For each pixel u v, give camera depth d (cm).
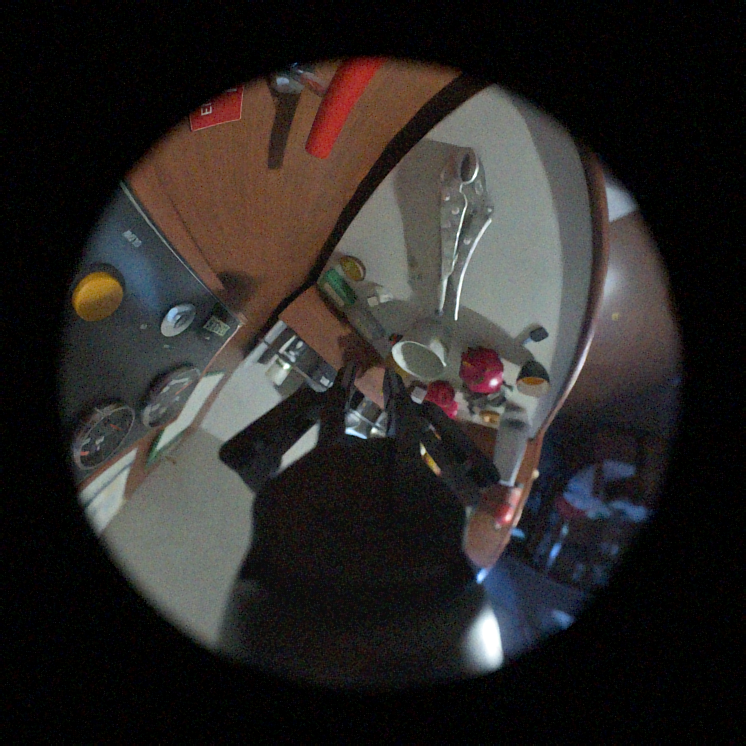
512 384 26.8
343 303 36.5
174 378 7.9
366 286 31.0
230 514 21.4
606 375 38.1
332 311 43.5
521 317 15.9
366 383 54.2
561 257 7.0
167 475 14.9
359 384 52.4
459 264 15.3
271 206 8.2
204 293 7.0
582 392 60.2
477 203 8.3
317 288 39.6
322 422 5.8
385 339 46.0
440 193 9.3
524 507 306.5
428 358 35.9
